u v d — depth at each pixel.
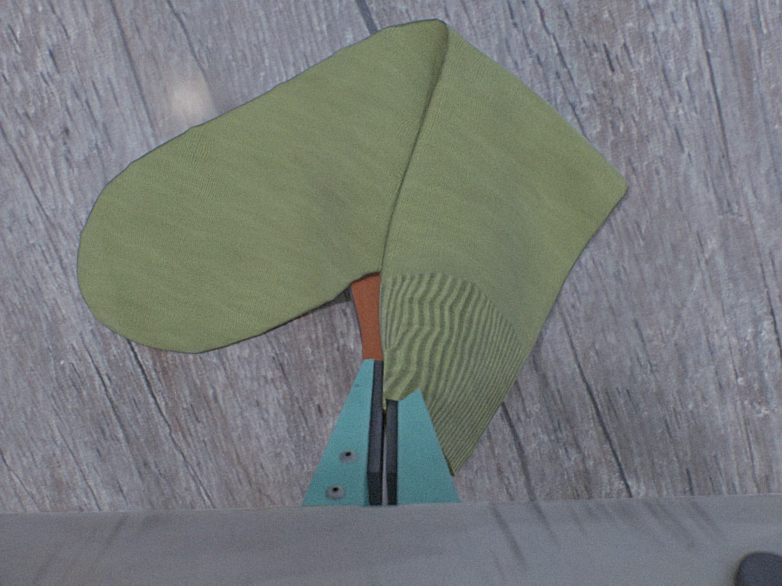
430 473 0.086
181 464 0.180
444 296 0.125
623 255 0.171
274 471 0.180
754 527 0.051
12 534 0.053
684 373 0.176
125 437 0.179
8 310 0.173
